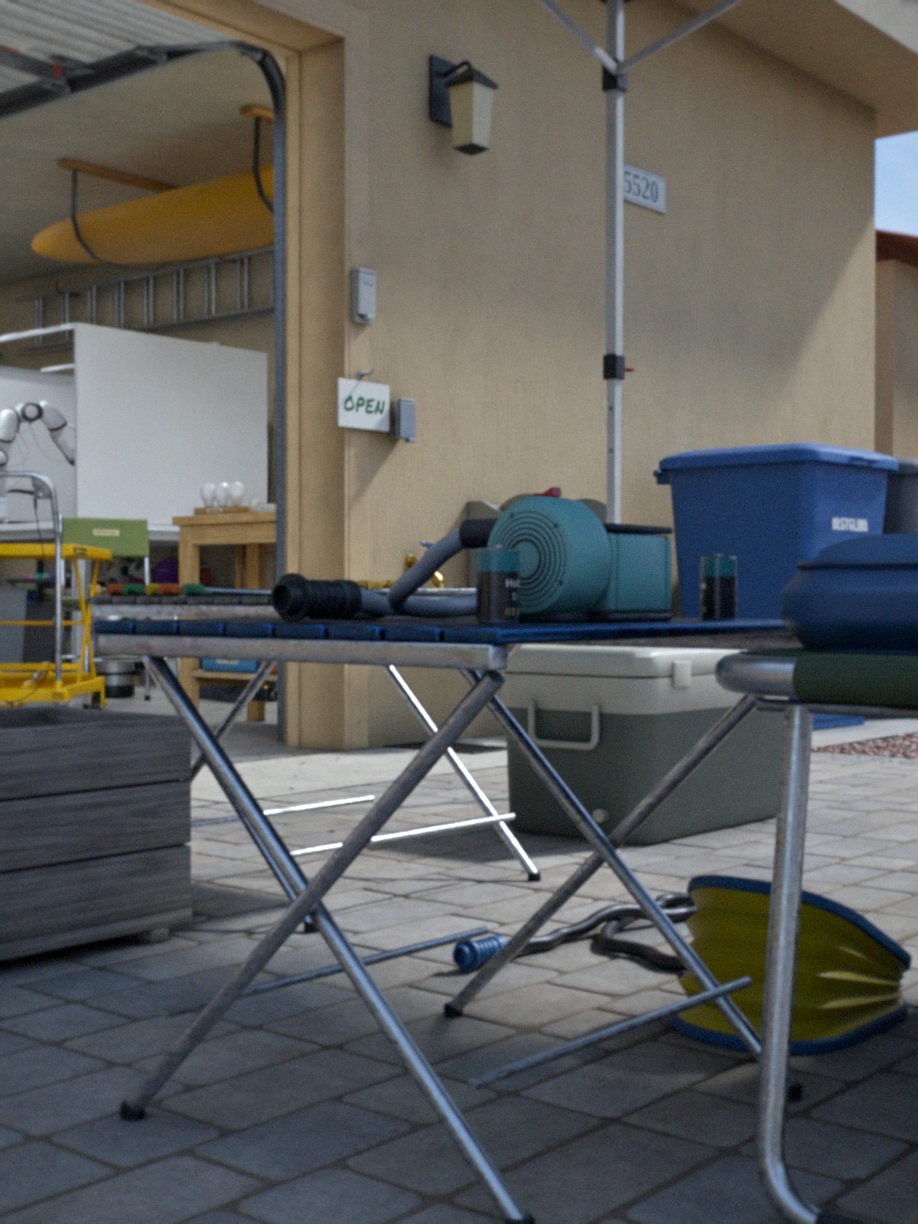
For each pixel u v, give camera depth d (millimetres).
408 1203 1196
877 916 2272
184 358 8543
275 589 1260
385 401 4762
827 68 6812
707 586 1466
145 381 8343
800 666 1067
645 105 5892
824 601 1114
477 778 3986
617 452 3713
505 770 4169
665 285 6009
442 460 5010
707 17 3525
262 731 5345
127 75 5368
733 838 3003
